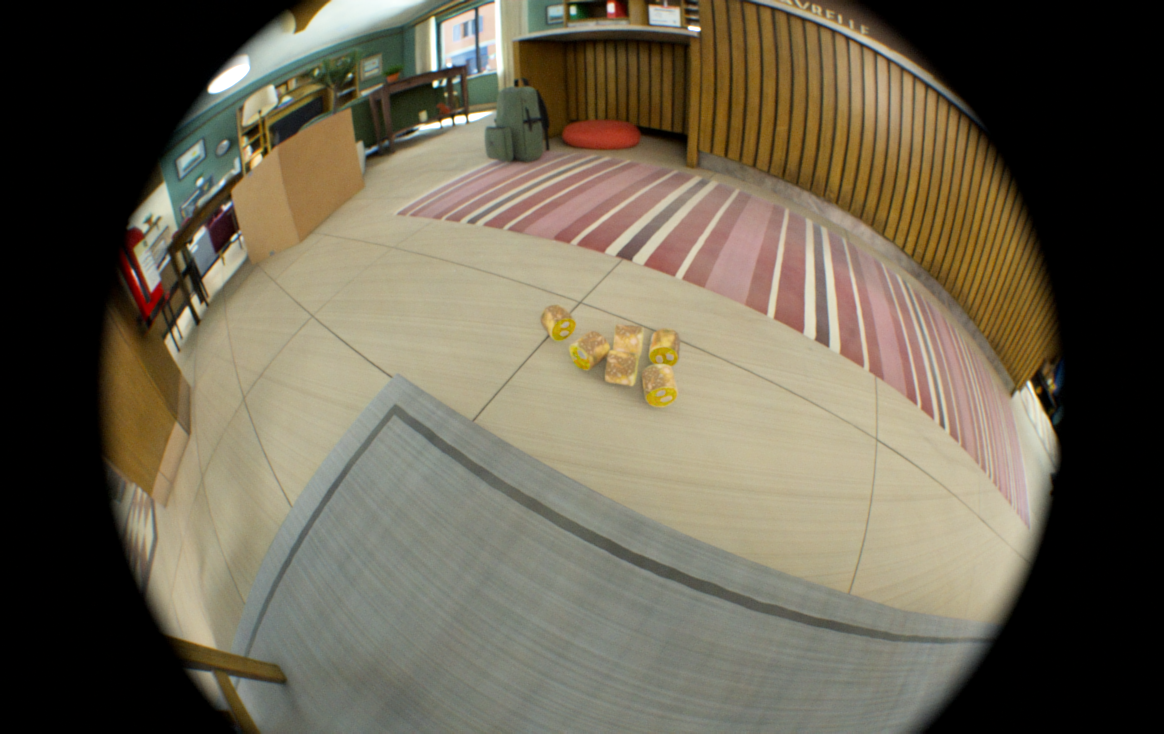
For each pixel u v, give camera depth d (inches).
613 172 44.25
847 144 26.88
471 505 16.74
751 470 17.60
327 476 17.32
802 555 14.30
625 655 12.15
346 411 20.48
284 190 32.41
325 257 35.88
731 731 8.23
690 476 17.64
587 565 14.94
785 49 18.25
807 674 9.47
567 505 16.76
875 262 33.89
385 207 43.68
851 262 32.29
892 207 28.38
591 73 50.07
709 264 28.80
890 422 18.61
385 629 12.19
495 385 21.46
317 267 34.45
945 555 10.26
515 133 44.17
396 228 37.23
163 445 11.57
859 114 19.81
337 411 20.48
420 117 83.38
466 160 55.38
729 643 11.91
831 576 13.14
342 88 91.28
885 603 10.65
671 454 18.45
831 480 16.67
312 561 13.80
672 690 10.71
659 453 18.51
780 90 26.74
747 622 12.45
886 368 21.60
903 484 15.46
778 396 20.46
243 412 20.47
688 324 24.32
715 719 9.07
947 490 13.75
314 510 15.84
